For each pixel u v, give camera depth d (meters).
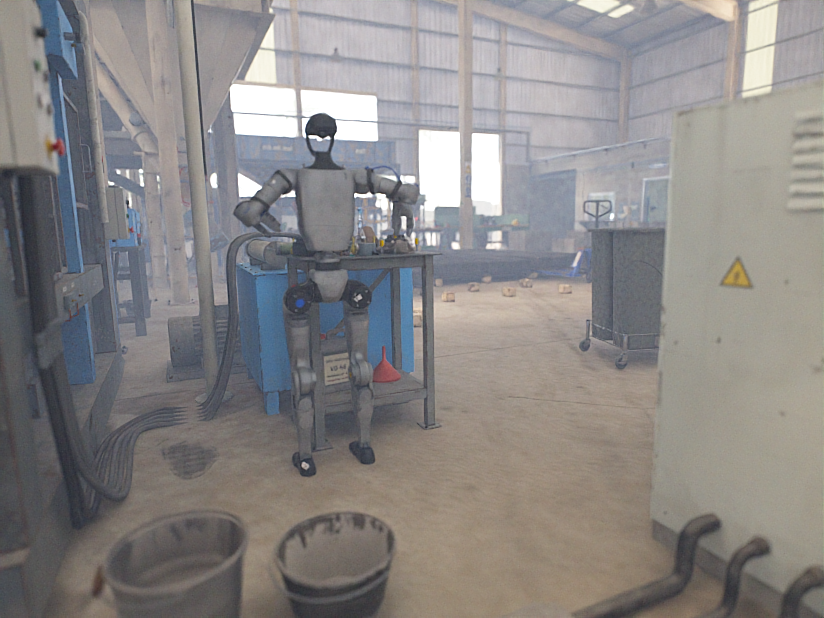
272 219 2.108
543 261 8.625
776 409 1.188
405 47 17.954
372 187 1.921
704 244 1.308
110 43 6.461
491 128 19.258
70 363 2.477
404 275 2.799
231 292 2.699
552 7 18.967
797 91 1.096
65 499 1.596
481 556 1.476
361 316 2.028
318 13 16.513
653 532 1.537
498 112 19.822
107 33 6.371
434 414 2.426
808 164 1.089
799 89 1.093
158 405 2.791
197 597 1.008
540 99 20.485
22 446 1.232
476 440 2.266
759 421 1.224
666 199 19.959
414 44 17.960
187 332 3.265
